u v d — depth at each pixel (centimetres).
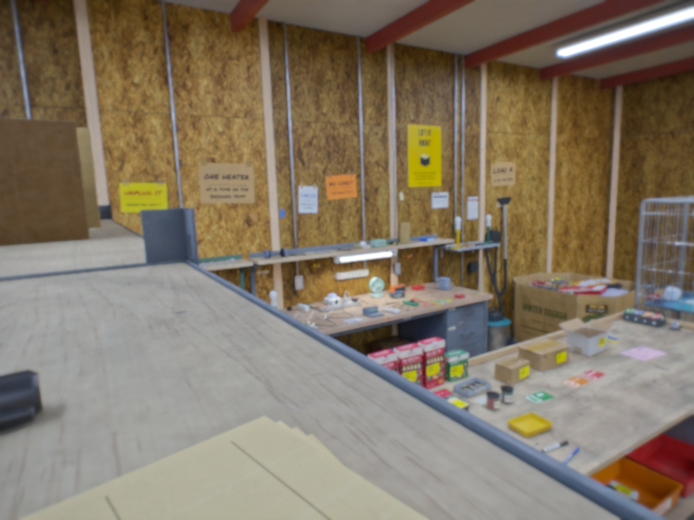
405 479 8.9
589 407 195.9
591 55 460.1
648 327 301.7
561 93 535.4
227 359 15.9
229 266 317.3
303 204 375.5
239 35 333.5
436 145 443.3
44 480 9.3
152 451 10.2
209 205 335.7
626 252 592.7
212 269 311.3
